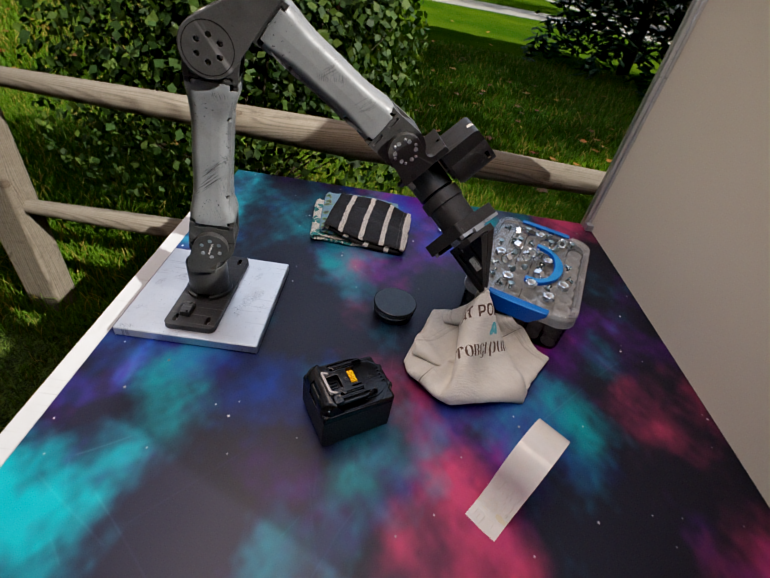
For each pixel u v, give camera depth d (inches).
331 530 17.97
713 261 27.72
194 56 17.33
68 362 22.60
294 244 34.11
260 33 17.59
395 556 17.55
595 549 18.93
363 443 21.35
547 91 234.65
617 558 18.75
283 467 19.79
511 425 23.52
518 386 24.42
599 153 157.55
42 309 60.96
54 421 19.85
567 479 21.43
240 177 41.74
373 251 34.99
